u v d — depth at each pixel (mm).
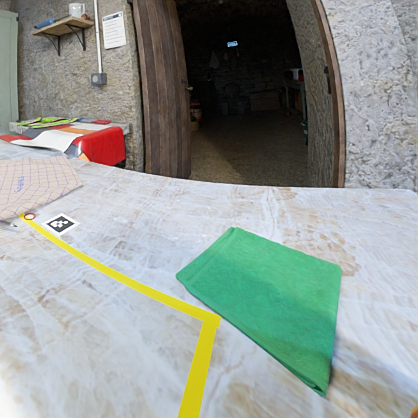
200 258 157
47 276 154
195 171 1633
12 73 1806
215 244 174
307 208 176
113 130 967
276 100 3393
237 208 241
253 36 4254
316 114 660
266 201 232
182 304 103
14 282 140
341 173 379
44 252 199
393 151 275
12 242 214
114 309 108
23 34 2012
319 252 104
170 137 1265
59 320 97
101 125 1097
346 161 376
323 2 498
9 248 200
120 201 341
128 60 1154
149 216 277
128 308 108
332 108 503
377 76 349
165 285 130
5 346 68
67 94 1470
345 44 438
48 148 728
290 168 1169
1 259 176
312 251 109
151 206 308
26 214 294
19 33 2072
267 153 1599
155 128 1104
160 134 1147
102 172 499
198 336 69
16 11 2197
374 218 104
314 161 634
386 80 326
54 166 541
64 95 1491
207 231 207
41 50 1774
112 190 391
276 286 88
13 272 156
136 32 1258
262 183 1110
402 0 308
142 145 1091
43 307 111
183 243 194
